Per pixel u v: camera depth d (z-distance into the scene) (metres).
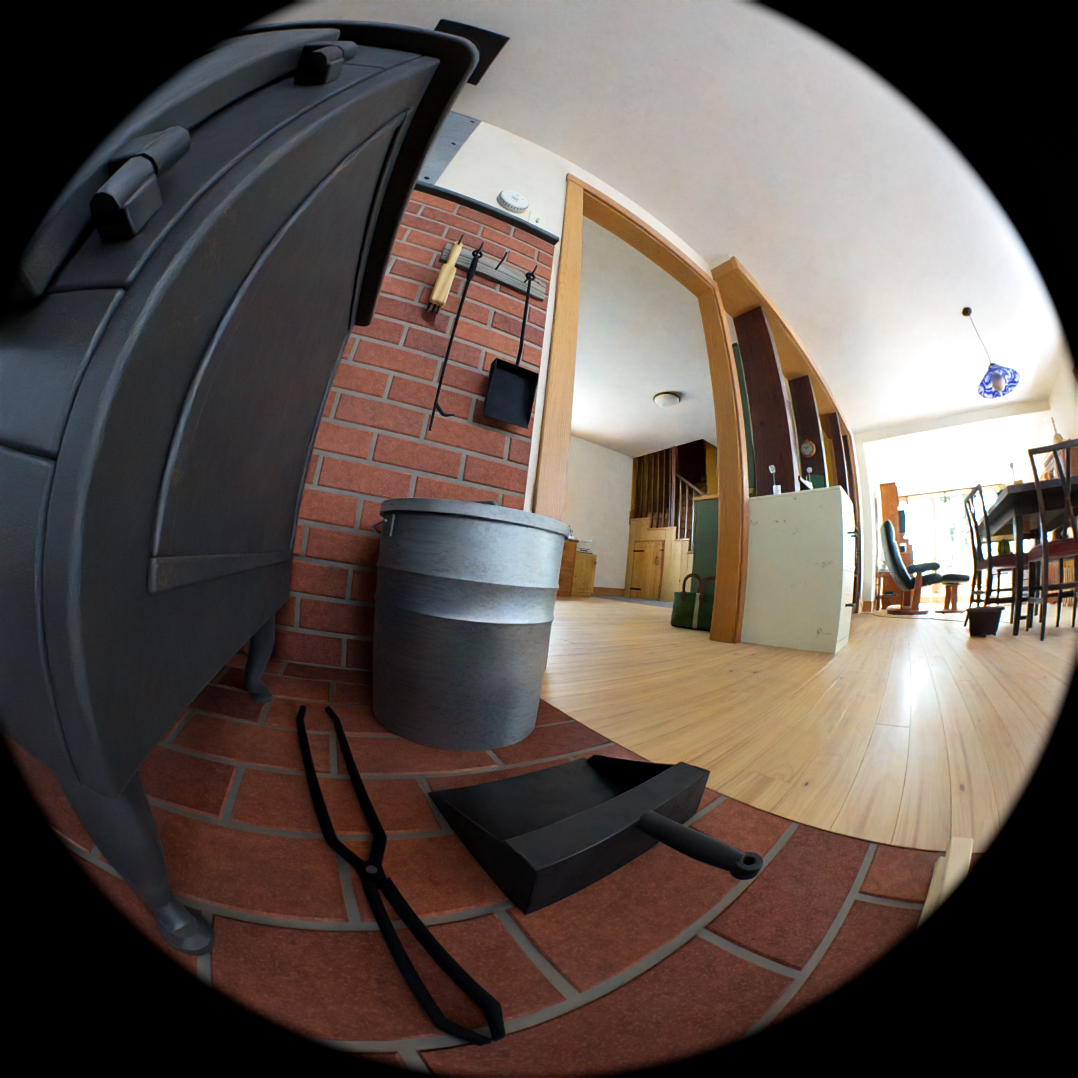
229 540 0.180
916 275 0.895
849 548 1.145
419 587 0.432
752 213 1.243
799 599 1.200
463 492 0.800
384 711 0.434
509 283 0.889
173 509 0.093
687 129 0.838
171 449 0.087
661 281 2.090
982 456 1.912
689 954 0.076
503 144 1.015
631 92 0.697
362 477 0.690
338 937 0.077
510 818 0.266
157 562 0.083
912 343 1.482
